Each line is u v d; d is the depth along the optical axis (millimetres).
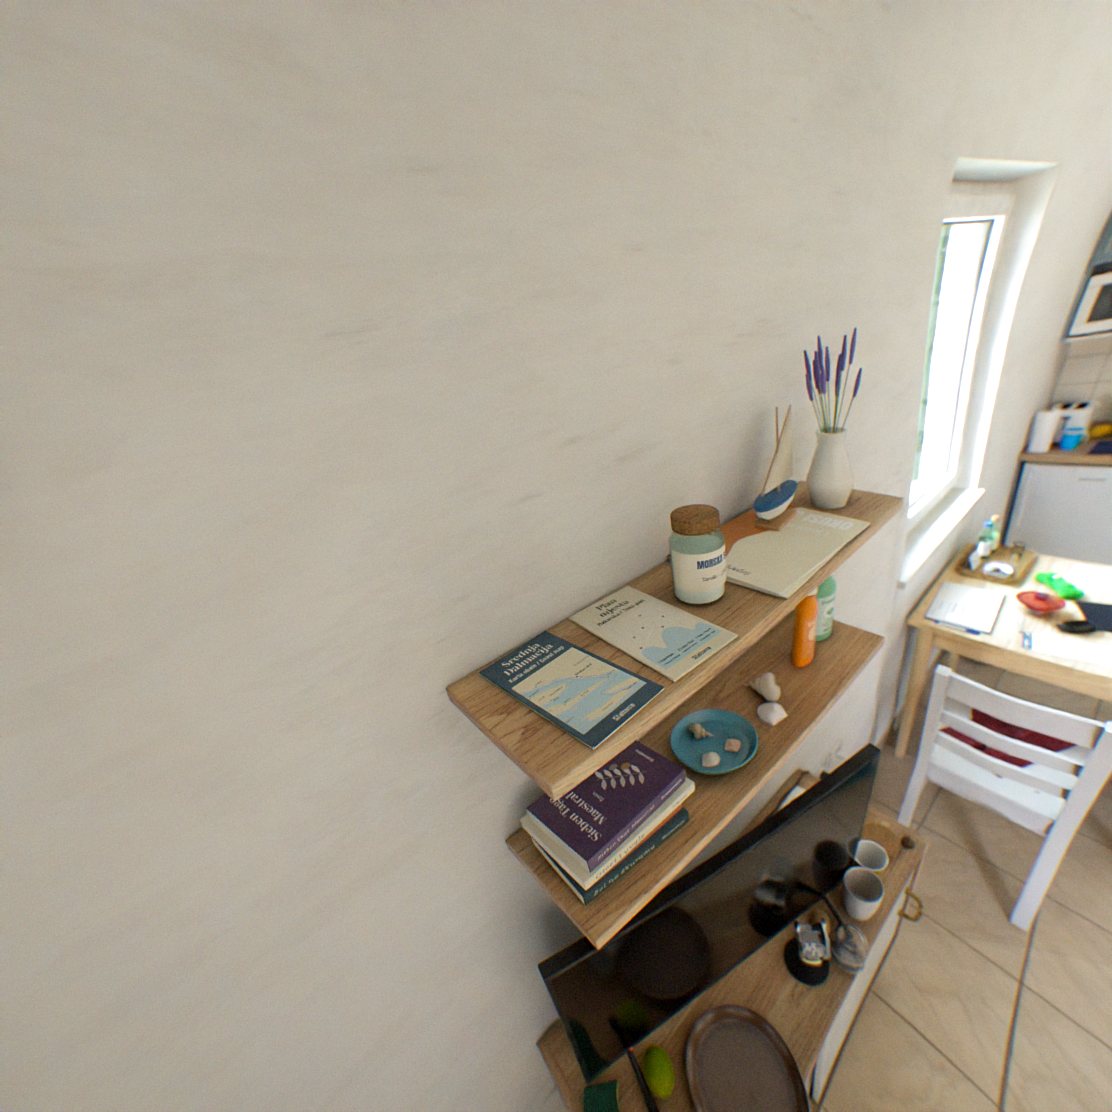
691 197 624
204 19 321
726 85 612
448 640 572
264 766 472
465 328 489
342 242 399
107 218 312
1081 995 1317
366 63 375
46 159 295
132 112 310
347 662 503
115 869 410
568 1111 1014
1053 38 1218
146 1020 462
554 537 629
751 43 620
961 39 955
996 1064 1227
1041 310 2038
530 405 560
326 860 540
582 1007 724
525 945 824
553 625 665
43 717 355
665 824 665
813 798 830
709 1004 942
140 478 356
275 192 361
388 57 383
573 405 596
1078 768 1165
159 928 445
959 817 1749
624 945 707
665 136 573
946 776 1483
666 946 772
